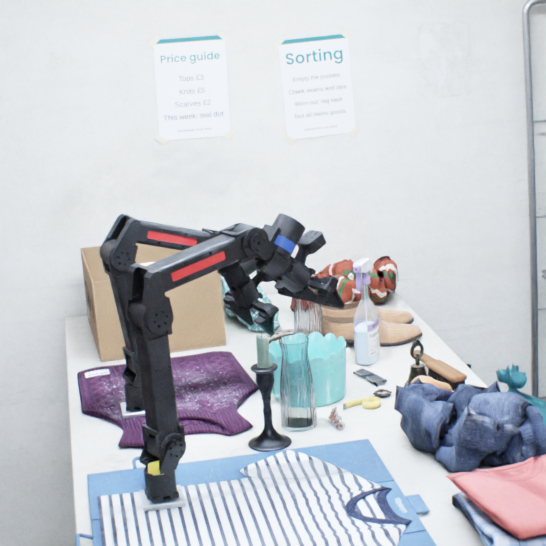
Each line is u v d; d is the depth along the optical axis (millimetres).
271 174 3860
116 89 3718
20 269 3799
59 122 3712
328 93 3826
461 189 3974
